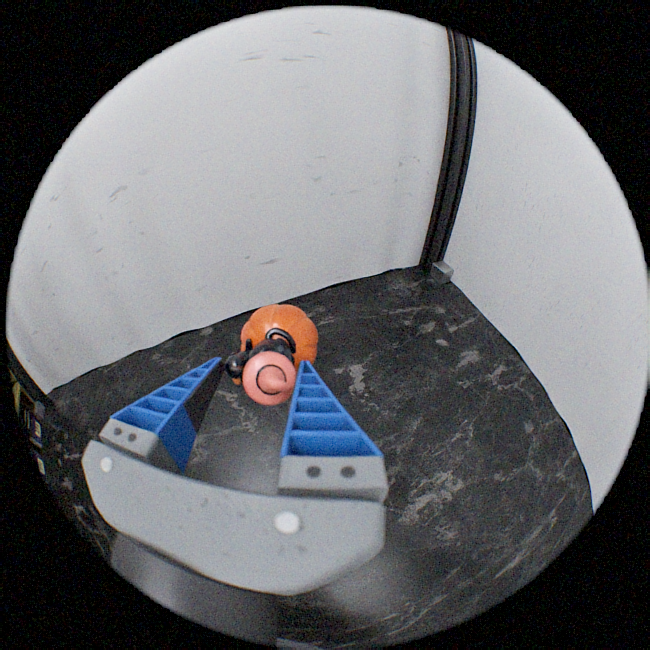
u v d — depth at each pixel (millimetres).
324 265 466
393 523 231
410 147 339
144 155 181
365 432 317
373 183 372
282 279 442
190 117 179
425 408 339
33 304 162
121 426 68
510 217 325
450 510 233
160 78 96
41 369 232
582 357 245
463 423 319
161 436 73
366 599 149
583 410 240
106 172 161
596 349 210
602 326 192
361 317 455
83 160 112
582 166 119
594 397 214
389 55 174
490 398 343
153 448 66
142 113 129
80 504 138
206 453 284
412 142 332
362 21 98
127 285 295
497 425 310
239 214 321
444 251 512
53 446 187
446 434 310
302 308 467
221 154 243
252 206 320
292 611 130
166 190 237
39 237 116
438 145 342
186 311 392
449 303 488
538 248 293
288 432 82
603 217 129
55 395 274
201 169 245
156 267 311
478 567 153
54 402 261
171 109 153
